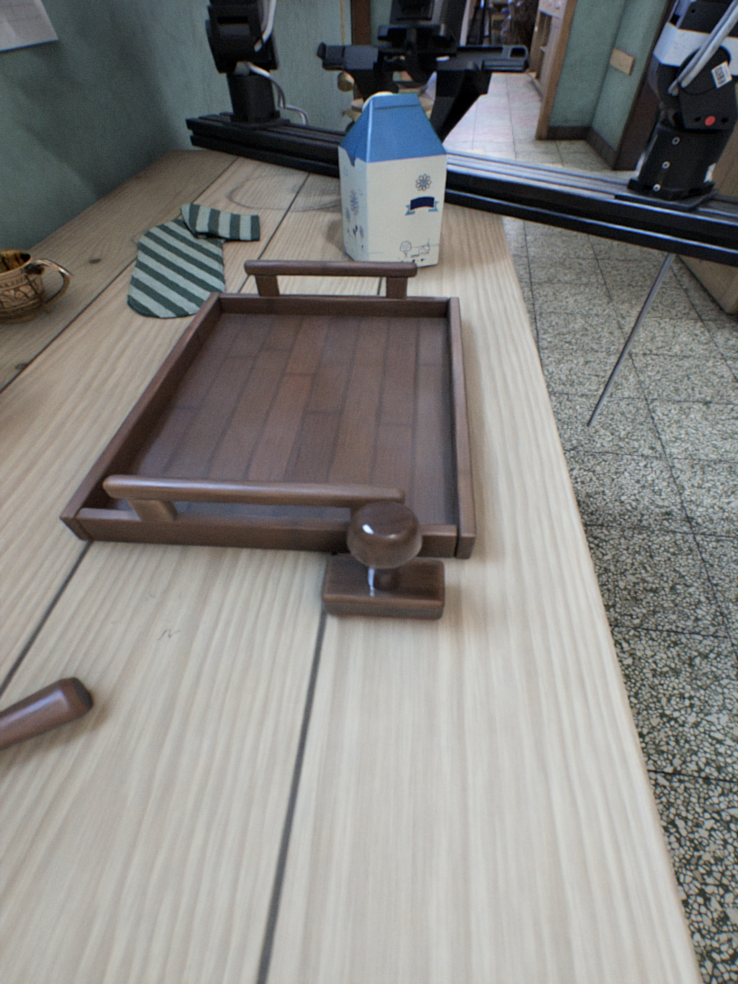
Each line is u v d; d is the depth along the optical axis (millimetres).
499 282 463
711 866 782
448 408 323
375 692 204
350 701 202
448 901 158
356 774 183
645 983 145
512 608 229
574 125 3878
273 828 172
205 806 177
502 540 257
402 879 162
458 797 178
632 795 177
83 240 552
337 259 505
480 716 197
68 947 152
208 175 718
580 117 3835
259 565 248
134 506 229
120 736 194
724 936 726
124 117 697
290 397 333
